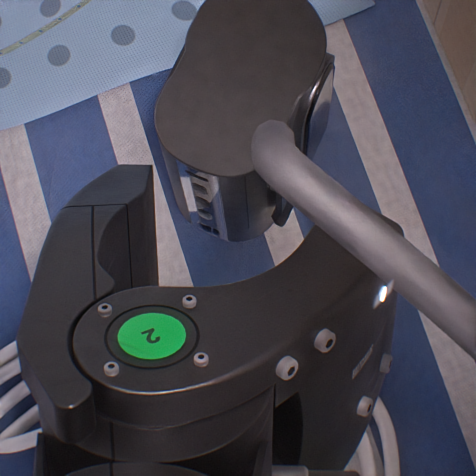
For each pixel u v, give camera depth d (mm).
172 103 388
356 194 472
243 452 283
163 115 387
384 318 345
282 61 392
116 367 277
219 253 465
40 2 504
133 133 484
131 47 495
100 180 364
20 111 486
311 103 400
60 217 337
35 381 280
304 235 466
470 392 443
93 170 479
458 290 161
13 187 477
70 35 498
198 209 431
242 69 391
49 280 309
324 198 162
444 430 438
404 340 451
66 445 278
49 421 279
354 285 311
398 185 472
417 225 466
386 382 445
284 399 299
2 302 461
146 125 485
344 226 161
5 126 484
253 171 379
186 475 263
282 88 388
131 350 285
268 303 301
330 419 325
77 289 306
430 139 478
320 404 316
